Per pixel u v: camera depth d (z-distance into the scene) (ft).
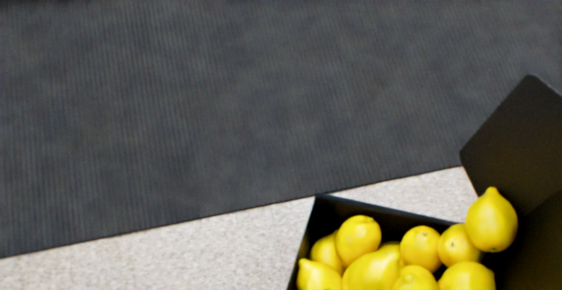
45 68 3.315
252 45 3.400
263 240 2.989
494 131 2.243
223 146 3.159
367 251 2.626
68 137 3.160
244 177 3.095
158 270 2.921
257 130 3.199
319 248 2.758
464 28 3.474
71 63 3.331
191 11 3.479
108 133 3.174
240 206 3.035
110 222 2.989
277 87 3.300
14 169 3.085
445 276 2.320
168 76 3.312
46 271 2.908
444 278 2.318
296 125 3.215
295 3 3.516
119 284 2.891
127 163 3.111
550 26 3.492
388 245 2.754
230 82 3.306
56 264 2.922
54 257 2.934
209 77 3.315
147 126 3.194
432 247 2.539
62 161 3.108
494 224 2.253
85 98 3.250
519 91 2.045
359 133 3.204
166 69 3.329
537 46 3.437
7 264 2.917
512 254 2.324
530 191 2.240
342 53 3.392
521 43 3.443
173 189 3.062
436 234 2.574
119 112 3.222
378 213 2.648
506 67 3.380
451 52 3.410
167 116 3.219
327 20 3.475
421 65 3.373
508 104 2.117
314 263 2.624
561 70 3.380
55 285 2.883
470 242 2.408
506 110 2.139
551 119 1.989
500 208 2.272
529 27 3.486
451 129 3.225
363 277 2.328
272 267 2.938
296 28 3.450
